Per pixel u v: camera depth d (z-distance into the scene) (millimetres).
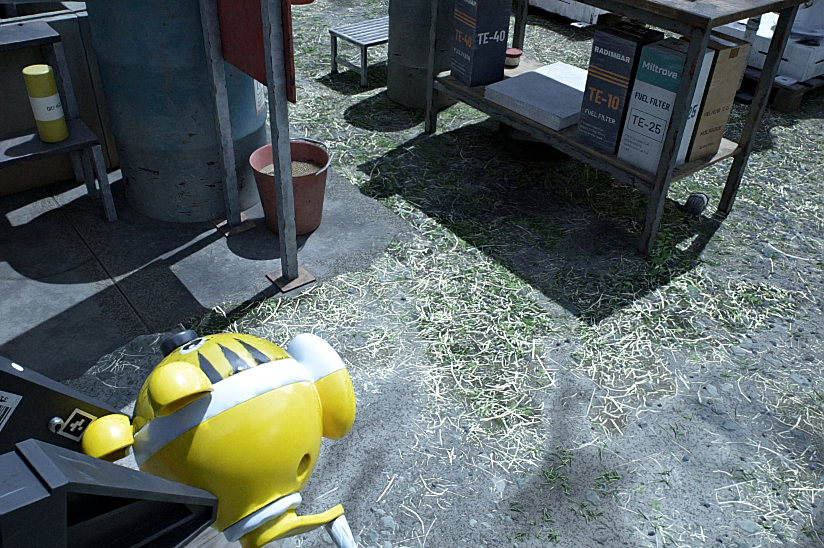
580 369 2104
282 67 1981
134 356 2069
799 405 2017
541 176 3071
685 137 2509
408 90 3565
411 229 2680
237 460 292
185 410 293
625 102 2523
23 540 205
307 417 316
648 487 1768
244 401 297
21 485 207
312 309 2284
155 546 274
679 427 1933
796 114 3744
